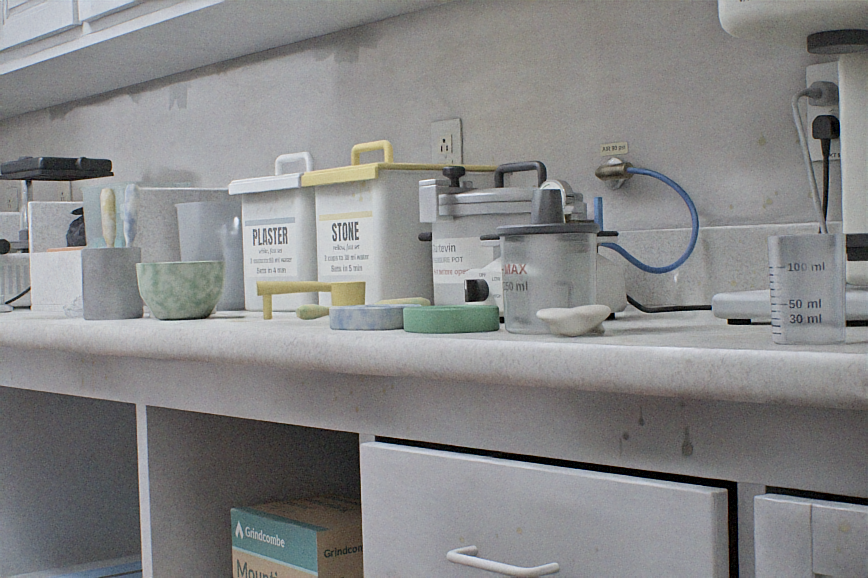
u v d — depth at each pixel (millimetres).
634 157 1820
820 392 875
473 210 1617
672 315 1480
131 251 1880
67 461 2276
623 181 1832
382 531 1274
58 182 3207
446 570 1203
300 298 1932
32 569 2235
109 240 1932
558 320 1128
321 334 1315
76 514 2286
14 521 2215
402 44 2193
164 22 2186
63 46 2463
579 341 1077
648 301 1785
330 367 1299
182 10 2124
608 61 1850
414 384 1262
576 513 1076
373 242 1788
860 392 851
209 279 1775
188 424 1713
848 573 884
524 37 1975
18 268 2563
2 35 2627
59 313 2248
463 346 1147
